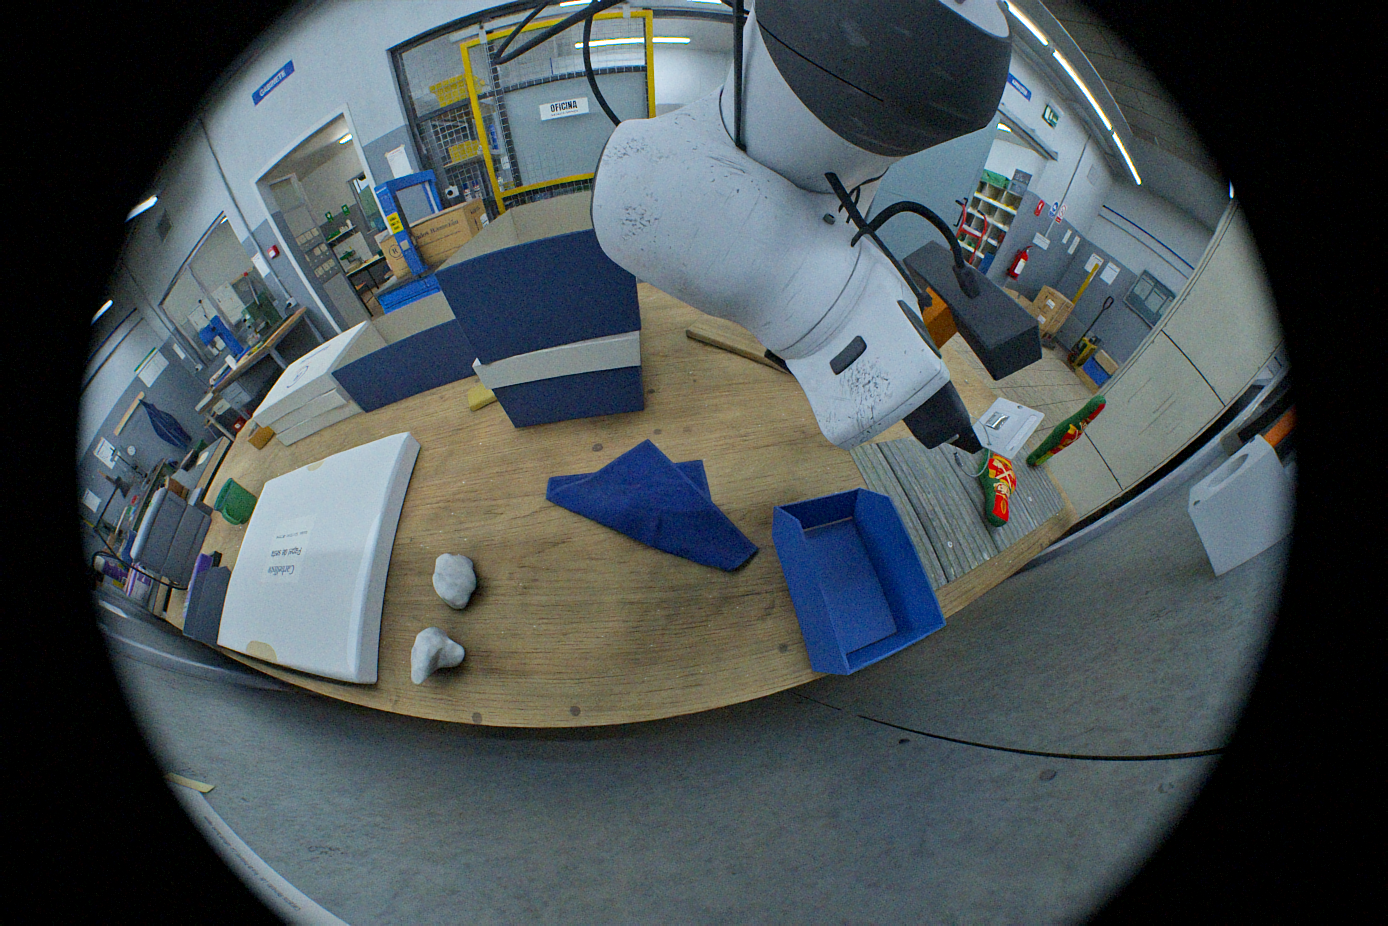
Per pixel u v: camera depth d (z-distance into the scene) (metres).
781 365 0.180
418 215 1.303
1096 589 0.134
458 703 0.203
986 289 0.102
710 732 0.276
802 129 0.075
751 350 0.470
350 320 2.041
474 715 0.200
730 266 0.117
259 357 1.008
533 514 0.325
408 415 0.424
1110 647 0.065
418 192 1.177
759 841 0.079
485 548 0.299
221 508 0.211
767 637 0.255
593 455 0.371
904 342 0.099
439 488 0.342
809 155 0.089
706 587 0.283
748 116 0.085
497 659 0.234
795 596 0.259
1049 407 1.767
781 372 0.462
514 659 0.236
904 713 0.166
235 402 1.072
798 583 0.250
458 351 0.425
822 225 0.111
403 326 0.486
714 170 0.094
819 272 0.116
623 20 1.186
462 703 0.204
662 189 0.097
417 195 1.190
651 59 0.893
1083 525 1.101
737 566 0.295
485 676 0.223
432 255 1.256
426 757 0.172
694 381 0.447
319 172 1.682
